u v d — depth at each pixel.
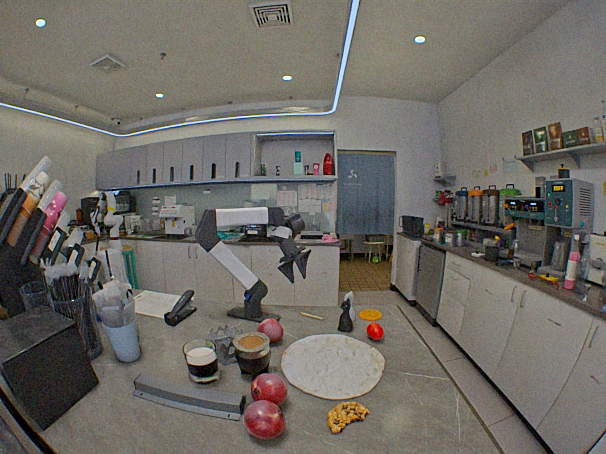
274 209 0.822
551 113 1.044
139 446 0.224
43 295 0.473
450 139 2.849
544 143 1.119
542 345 0.726
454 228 2.623
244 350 0.467
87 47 1.169
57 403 0.199
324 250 2.475
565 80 0.773
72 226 2.217
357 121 3.191
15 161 1.412
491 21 1.057
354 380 0.478
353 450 0.280
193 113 3.315
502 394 0.957
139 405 0.330
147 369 0.460
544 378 0.615
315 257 2.487
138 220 3.228
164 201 3.444
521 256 1.247
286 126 3.257
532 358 0.771
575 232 0.762
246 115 3.135
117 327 0.491
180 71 2.112
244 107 3.266
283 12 1.367
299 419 0.368
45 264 0.504
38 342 0.216
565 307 0.630
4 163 1.226
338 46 1.853
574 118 0.808
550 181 0.941
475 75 1.981
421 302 2.525
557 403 0.432
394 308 0.883
